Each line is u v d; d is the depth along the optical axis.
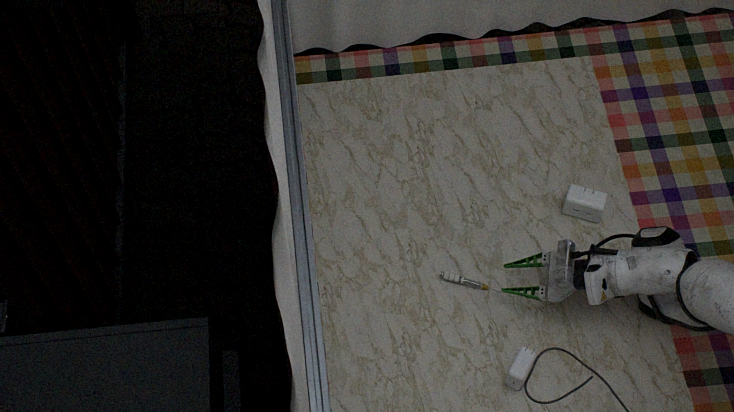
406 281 2.118
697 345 2.044
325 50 3.556
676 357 2.031
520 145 2.283
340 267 2.136
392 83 2.373
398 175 2.248
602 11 2.436
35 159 2.331
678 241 1.967
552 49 2.418
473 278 2.120
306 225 1.098
